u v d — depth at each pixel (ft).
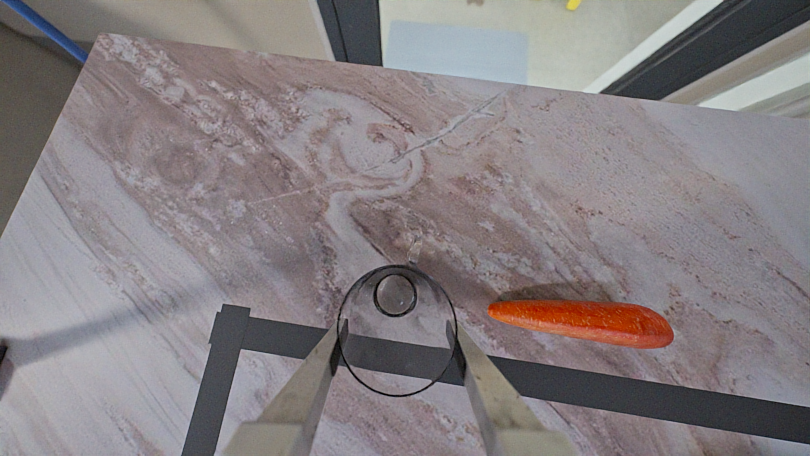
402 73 0.786
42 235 0.692
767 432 0.568
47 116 2.105
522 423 0.248
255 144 0.741
